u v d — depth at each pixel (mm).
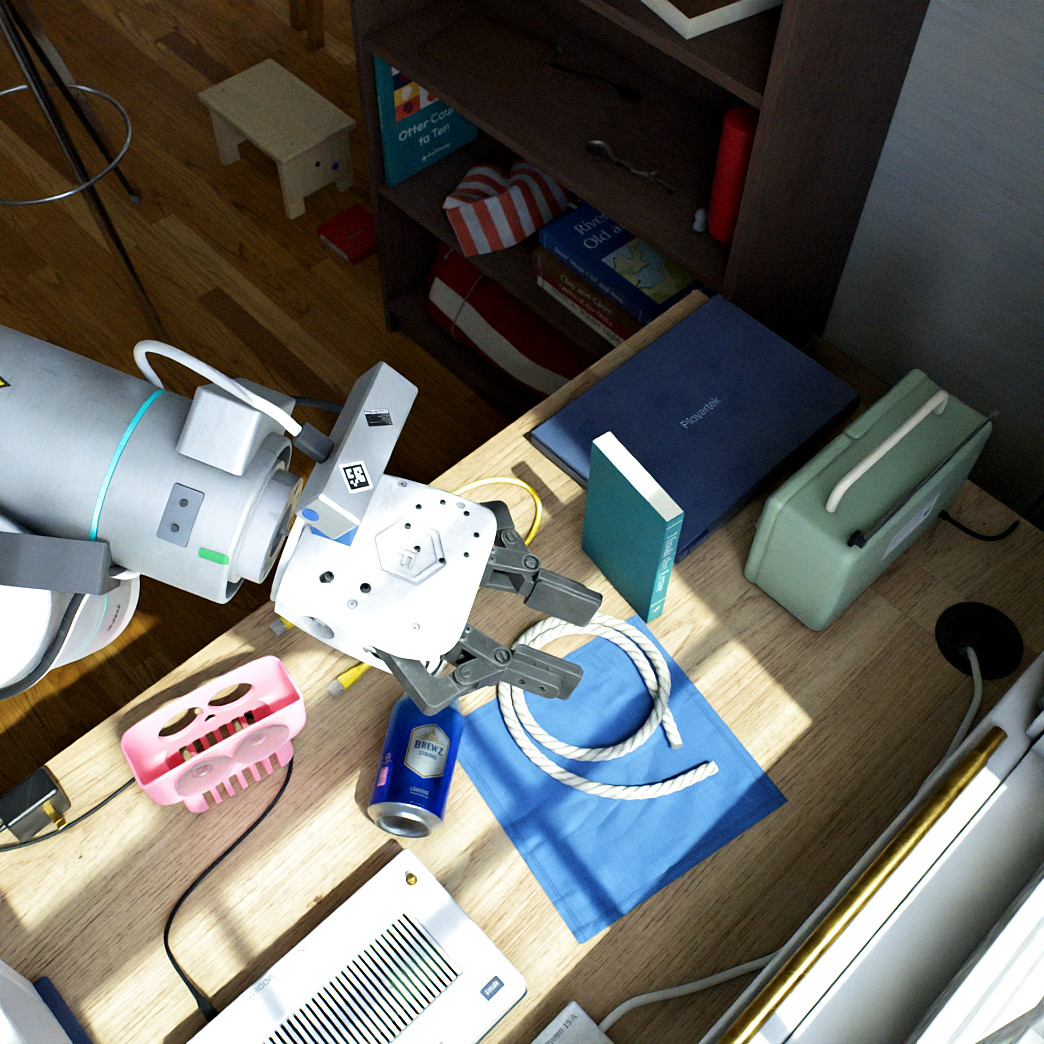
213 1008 914
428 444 2235
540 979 952
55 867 995
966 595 1176
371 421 562
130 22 3003
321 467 550
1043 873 795
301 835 1016
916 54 1497
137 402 606
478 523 650
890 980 804
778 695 1106
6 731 1874
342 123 2506
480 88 1785
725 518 1200
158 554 602
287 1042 884
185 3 3059
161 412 607
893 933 823
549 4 1903
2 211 2580
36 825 999
